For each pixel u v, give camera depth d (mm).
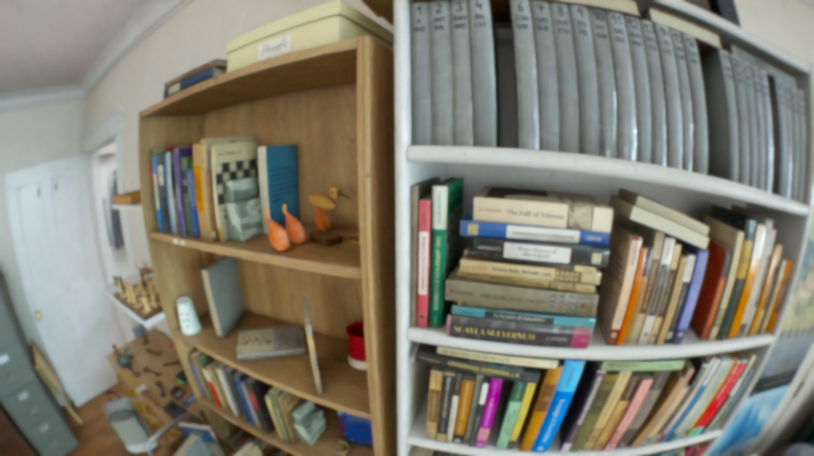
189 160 704
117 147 1303
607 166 368
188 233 753
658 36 288
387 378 650
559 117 398
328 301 929
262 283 1012
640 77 325
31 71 670
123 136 1279
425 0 402
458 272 498
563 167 393
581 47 348
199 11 904
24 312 1023
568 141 395
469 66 417
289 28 503
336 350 886
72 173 1482
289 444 839
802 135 157
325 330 963
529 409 570
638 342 412
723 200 473
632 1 284
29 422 574
